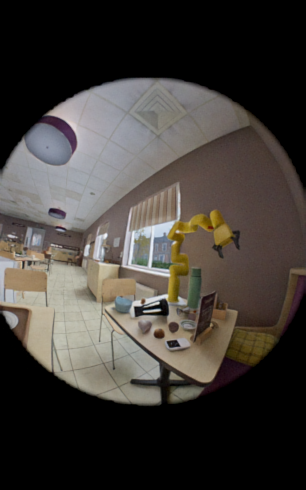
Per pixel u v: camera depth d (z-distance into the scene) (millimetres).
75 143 1161
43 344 184
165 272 1713
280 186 580
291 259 488
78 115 861
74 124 991
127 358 780
